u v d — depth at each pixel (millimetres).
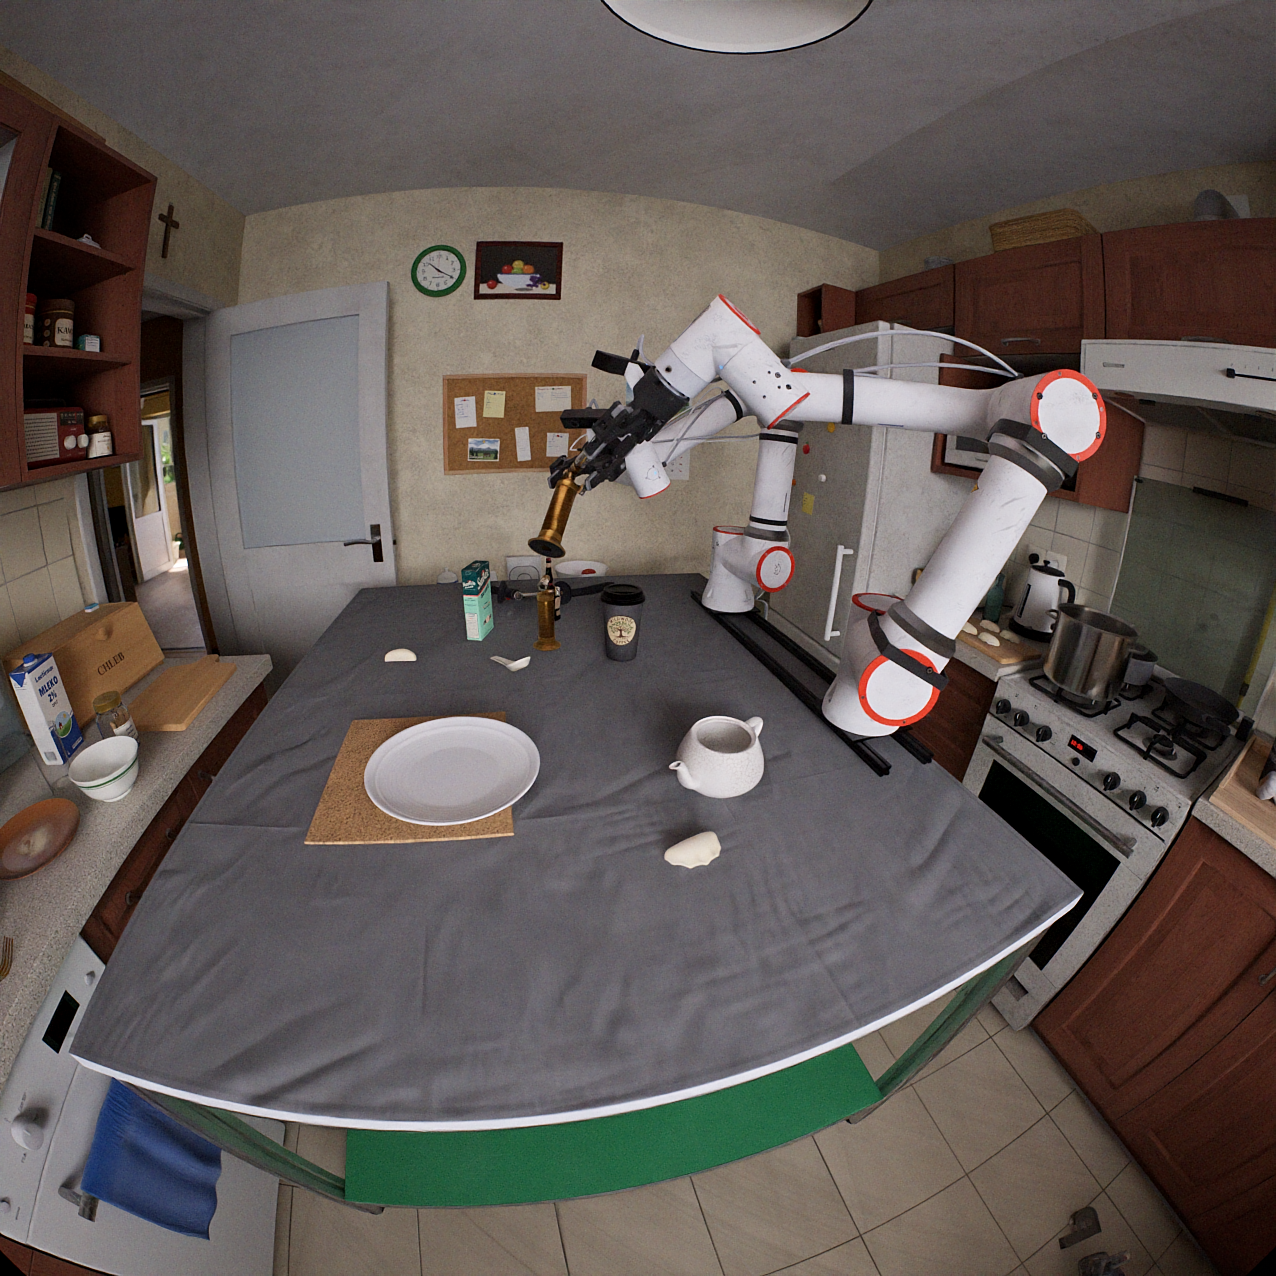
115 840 435
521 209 1655
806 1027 357
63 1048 203
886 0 475
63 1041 209
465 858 555
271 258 1456
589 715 892
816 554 1847
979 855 541
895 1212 511
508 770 707
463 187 1560
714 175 1506
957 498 1611
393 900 478
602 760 767
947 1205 487
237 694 873
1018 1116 640
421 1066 304
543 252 1734
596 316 1896
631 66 865
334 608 1835
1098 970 689
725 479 2274
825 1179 631
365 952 406
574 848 588
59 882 330
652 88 970
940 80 692
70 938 290
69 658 627
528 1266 451
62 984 254
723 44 455
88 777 493
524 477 2072
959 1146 623
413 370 1806
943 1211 476
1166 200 627
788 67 805
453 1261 432
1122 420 946
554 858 569
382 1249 417
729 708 928
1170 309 629
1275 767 458
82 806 463
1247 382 440
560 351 1919
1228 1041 301
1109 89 428
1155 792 640
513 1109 281
